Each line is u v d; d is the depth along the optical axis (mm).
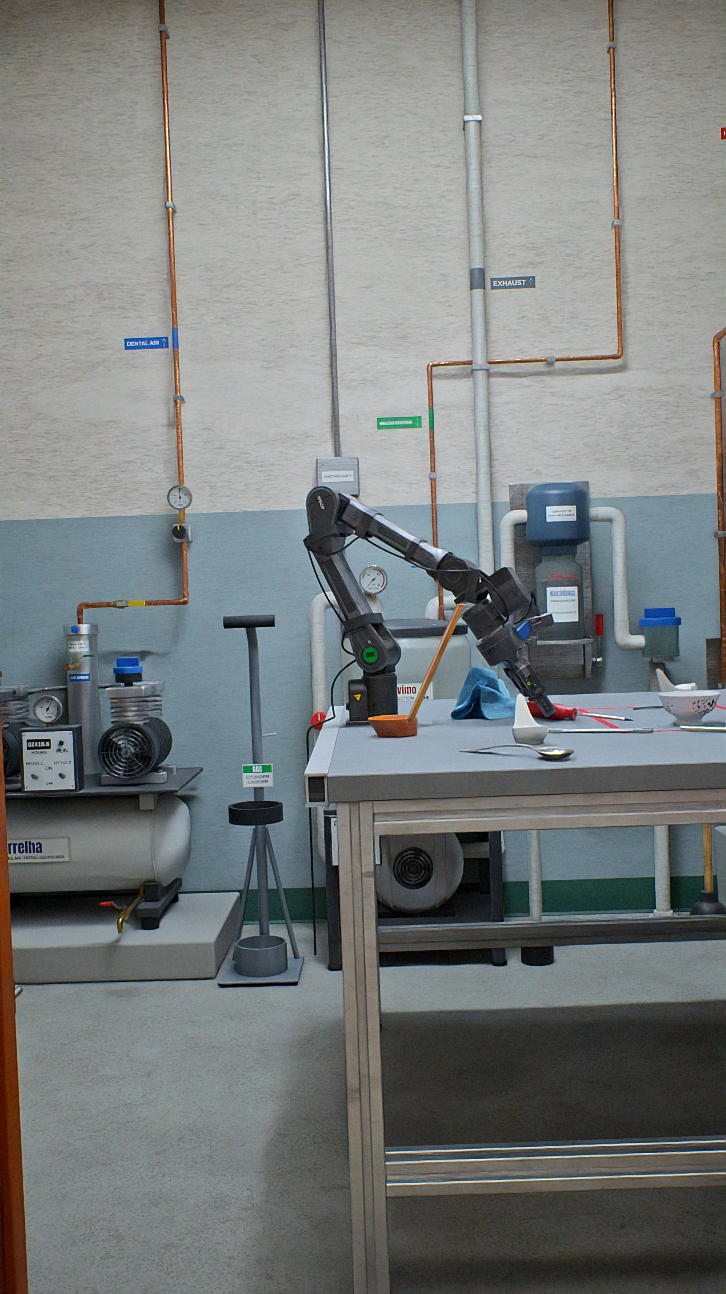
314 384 3457
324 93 3389
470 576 2020
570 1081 2276
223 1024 2661
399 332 3446
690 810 1483
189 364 3463
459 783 1469
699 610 3454
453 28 3412
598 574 3457
